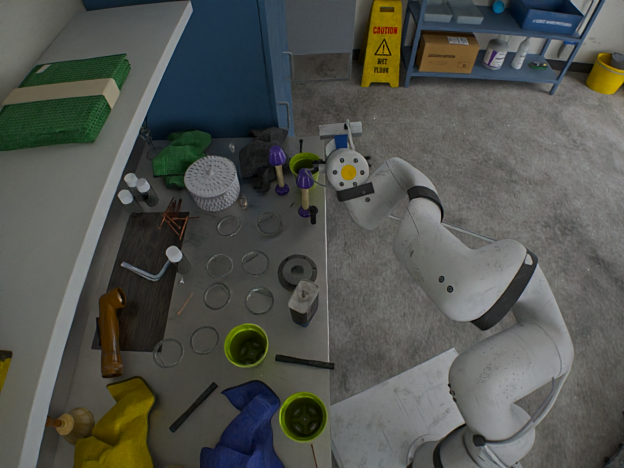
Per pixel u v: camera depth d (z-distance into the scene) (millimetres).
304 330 827
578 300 1803
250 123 1155
